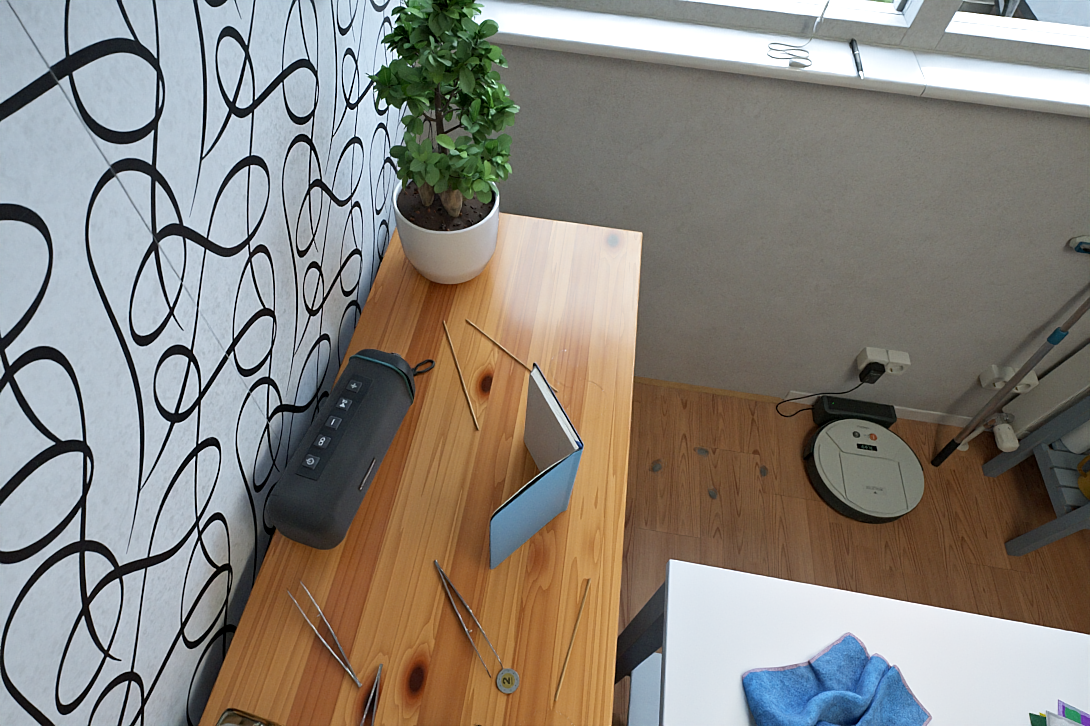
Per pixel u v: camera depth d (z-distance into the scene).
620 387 0.933
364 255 1.060
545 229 1.120
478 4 0.738
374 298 1.009
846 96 1.215
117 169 0.472
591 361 0.958
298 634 0.717
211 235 0.607
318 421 0.764
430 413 0.892
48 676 0.481
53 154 0.414
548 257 1.080
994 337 1.698
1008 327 1.660
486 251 0.974
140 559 0.573
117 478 0.525
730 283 1.678
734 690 0.816
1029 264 1.480
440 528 0.797
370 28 0.934
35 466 0.438
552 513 0.788
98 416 0.492
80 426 0.475
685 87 1.248
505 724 0.676
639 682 1.358
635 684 1.356
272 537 0.782
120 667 0.567
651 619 1.015
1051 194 1.322
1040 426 1.792
